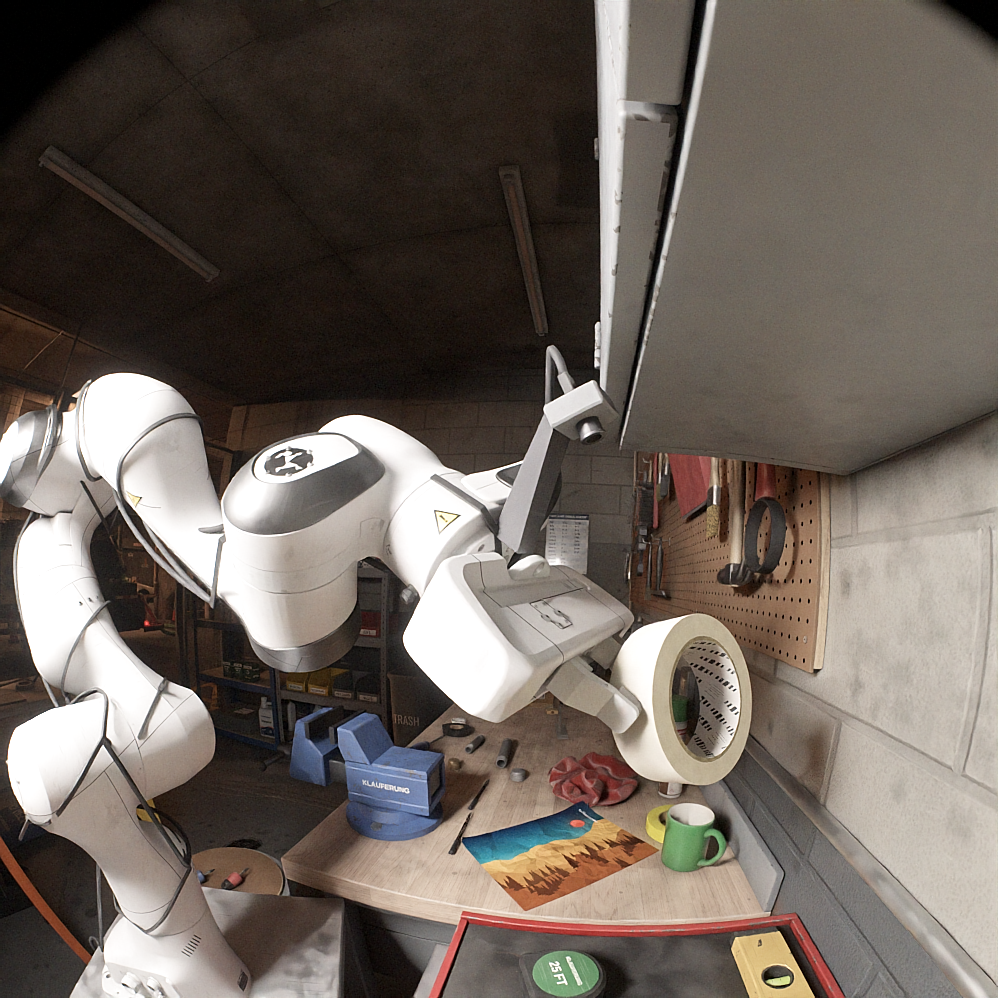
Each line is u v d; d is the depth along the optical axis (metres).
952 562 0.257
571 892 0.560
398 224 1.355
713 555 0.949
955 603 0.253
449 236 1.476
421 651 0.203
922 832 0.247
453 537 0.259
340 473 0.240
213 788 2.051
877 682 0.361
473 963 0.365
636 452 2.753
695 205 0.112
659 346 0.229
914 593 0.310
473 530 0.272
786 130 0.065
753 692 0.713
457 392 2.951
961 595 0.246
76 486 0.270
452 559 0.211
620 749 0.258
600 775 0.923
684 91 0.068
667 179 0.106
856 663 0.405
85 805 0.190
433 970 0.375
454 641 0.191
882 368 0.192
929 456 0.277
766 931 0.373
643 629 0.282
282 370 2.628
